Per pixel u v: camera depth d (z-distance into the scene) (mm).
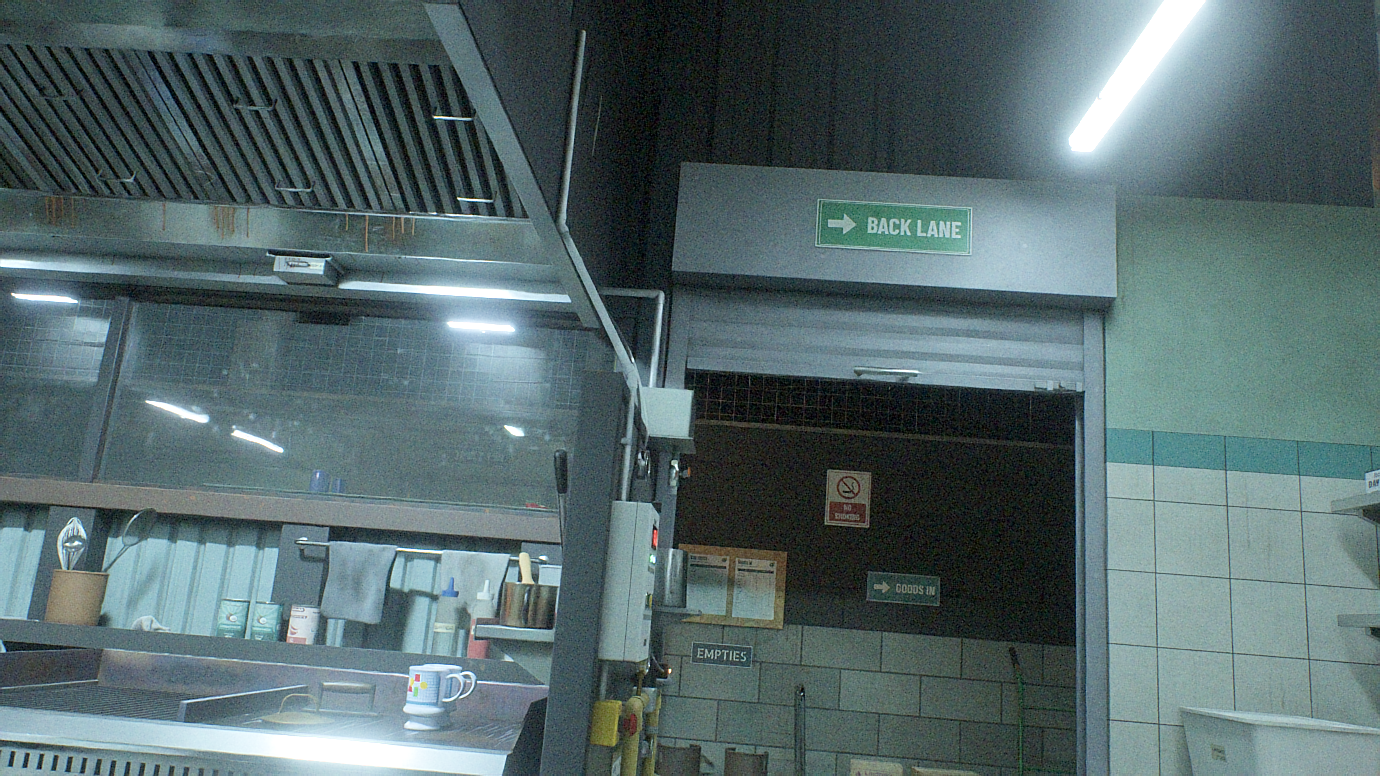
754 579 5281
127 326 3182
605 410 1987
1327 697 2753
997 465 5372
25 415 5657
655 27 3392
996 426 10245
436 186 2768
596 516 1942
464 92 2523
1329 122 3193
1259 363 2963
